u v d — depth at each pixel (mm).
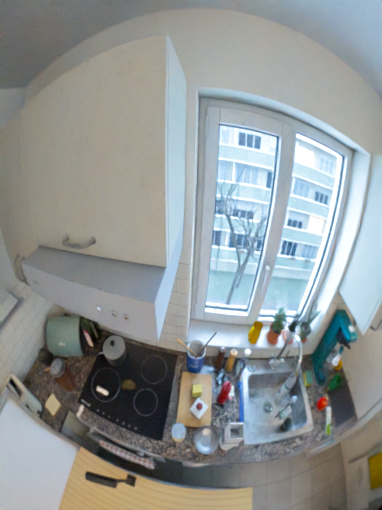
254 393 973
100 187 386
